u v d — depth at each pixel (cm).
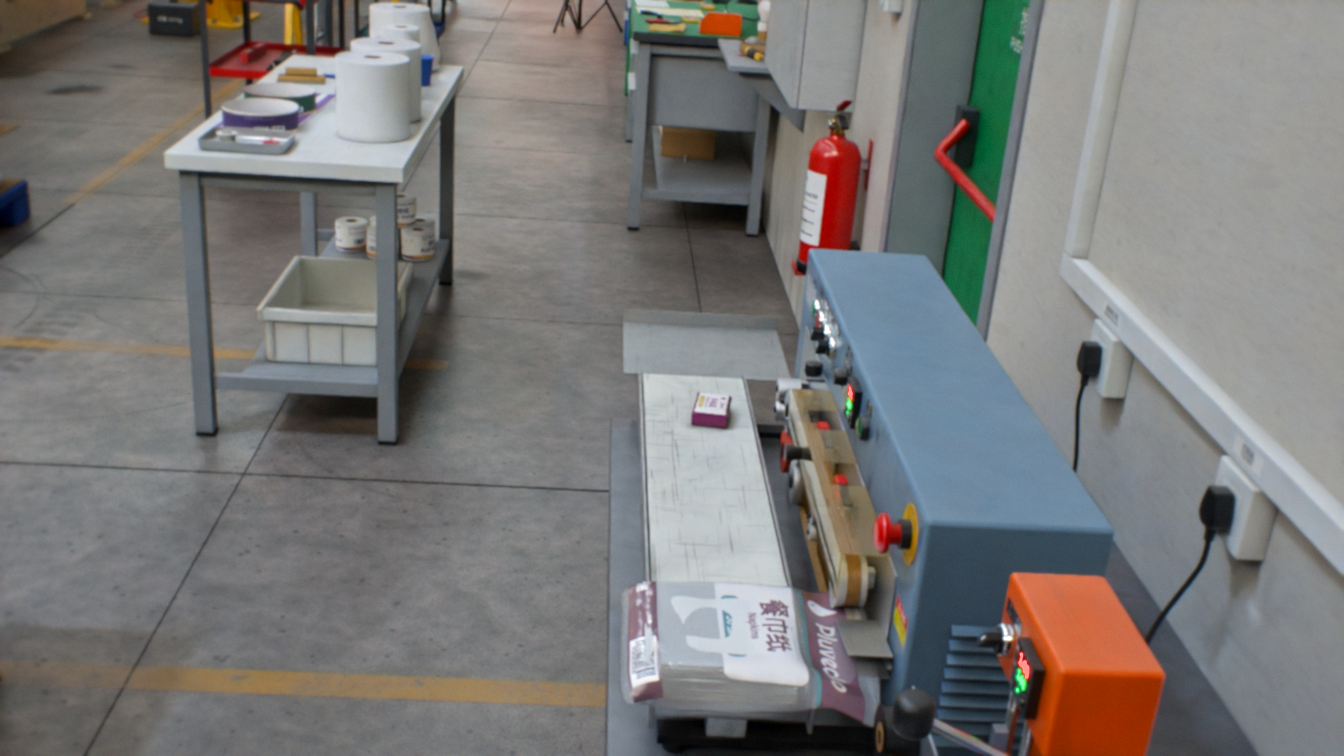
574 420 409.9
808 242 387.4
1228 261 163.5
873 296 187.3
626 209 629.9
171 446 375.0
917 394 155.8
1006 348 248.9
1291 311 148.1
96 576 312.0
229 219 571.8
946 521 127.8
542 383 434.2
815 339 184.9
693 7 647.2
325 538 335.1
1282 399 149.0
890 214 352.7
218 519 340.9
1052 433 221.9
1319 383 141.7
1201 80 173.5
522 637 301.6
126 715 266.9
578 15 1118.8
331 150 364.0
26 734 259.6
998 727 117.1
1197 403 163.9
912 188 349.0
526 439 395.3
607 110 832.7
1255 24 159.8
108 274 499.0
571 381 437.4
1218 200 167.0
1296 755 142.3
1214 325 166.3
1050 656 108.5
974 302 327.5
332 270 427.0
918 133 343.7
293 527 339.0
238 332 455.8
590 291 519.9
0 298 469.0
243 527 337.2
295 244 547.1
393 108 373.4
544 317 490.0
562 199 637.9
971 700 134.9
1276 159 153.2
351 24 1065.4
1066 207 221.0
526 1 1259.8
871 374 160.5
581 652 297.9
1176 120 180.4
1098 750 109.1
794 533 186.4
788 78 418.0
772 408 428.9
